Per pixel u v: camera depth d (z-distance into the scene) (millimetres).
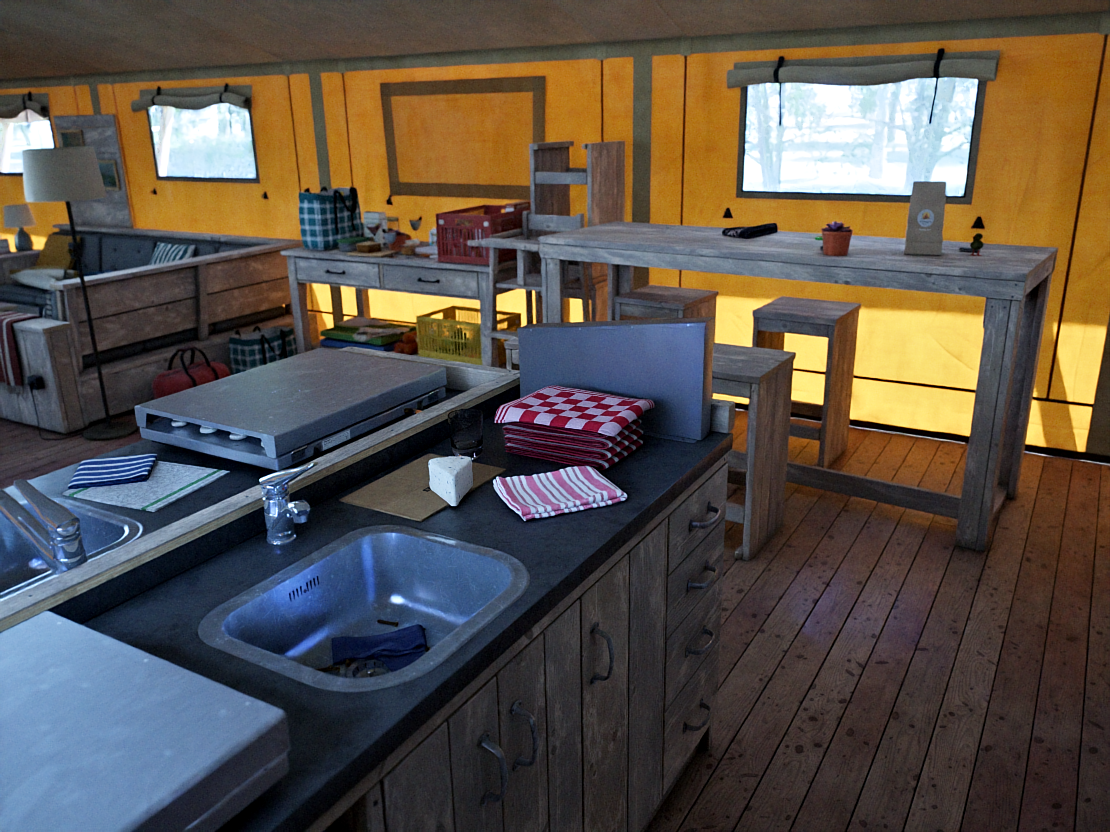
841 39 4453
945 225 4458
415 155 5929
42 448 4943
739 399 5280
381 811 1202
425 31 5267
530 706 1518
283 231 6755
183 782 935
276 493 1651
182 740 997
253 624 1494
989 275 3288
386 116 5959
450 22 5072
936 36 4243
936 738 2544
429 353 5584
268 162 6631
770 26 4530
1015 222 4301
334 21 5323
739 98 4786
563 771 1668
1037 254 3596
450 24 5106
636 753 1976
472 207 5415
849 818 2268
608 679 1784
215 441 2073
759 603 3250
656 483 1915
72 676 1116
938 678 2806
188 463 2086
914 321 4662
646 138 5107
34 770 956
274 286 6373
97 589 1452
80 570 1454
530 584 1522
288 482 1637
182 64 6691
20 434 5176
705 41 4789
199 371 5521
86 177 4637
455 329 5878
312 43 5812
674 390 2145
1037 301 3761
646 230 4542
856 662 2896
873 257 3612
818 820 2264
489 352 4988
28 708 1057
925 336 4657
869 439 4792
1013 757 2463
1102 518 3838
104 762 966
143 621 1438
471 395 2295
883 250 3774
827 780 2396
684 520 2020
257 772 1017
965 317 4535
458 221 5634
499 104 5509
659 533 1901
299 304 5857
